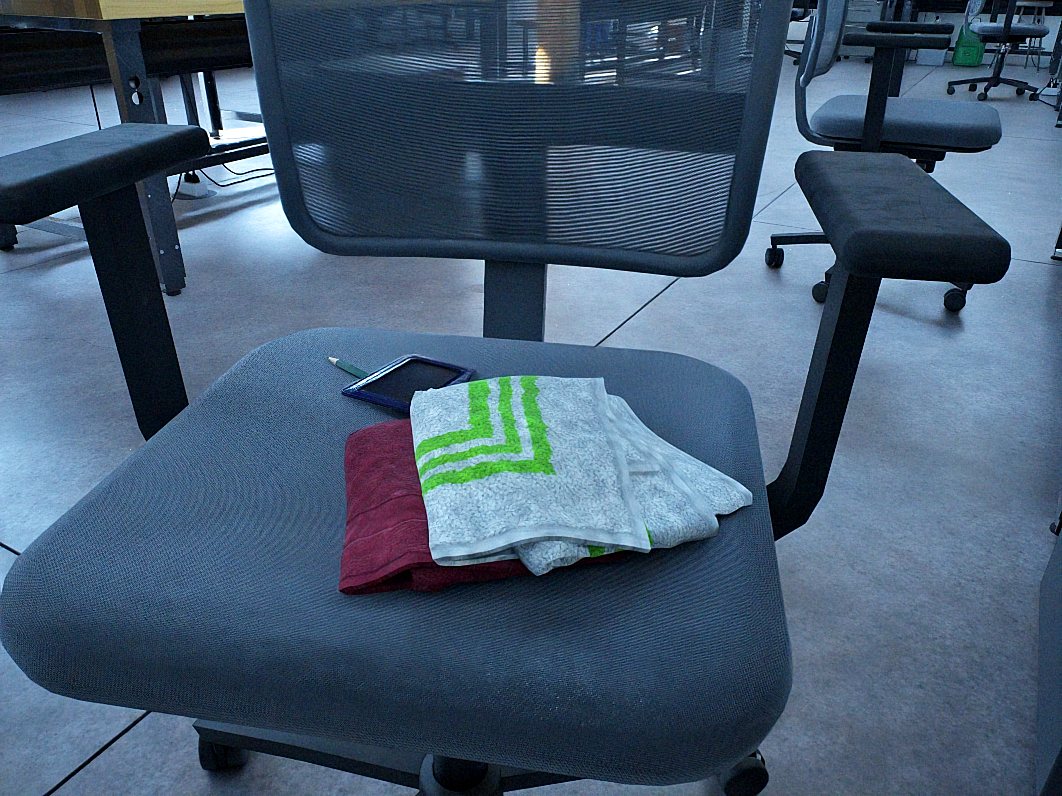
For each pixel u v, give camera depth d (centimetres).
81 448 156.4
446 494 48.4
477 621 45.6
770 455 156.2
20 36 250.7
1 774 93.4
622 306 224.6
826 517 138.6
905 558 129.1
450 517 47.2
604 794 91.7
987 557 129.5
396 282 240.2
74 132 450.5
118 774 93.5
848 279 55.6
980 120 207.7
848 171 56.1
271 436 63.9
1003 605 119.7
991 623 116.3
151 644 44.5
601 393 59.4
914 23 237.5
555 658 43.0
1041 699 91.7
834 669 108.4
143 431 71.4
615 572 49.8
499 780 78.3
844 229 45.1
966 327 213.3
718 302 227.9
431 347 78.4
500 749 41.5
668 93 70.9
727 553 50.9
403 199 80.6
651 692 41.3
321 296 229.5
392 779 81.2
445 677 42.4
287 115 76.3
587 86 72.5
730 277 246.5
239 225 291.7
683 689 41.4
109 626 45.3
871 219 45.3
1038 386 183.2
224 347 198.3
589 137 75.4
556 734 40.9
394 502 50.5
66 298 226.6
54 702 102.5
